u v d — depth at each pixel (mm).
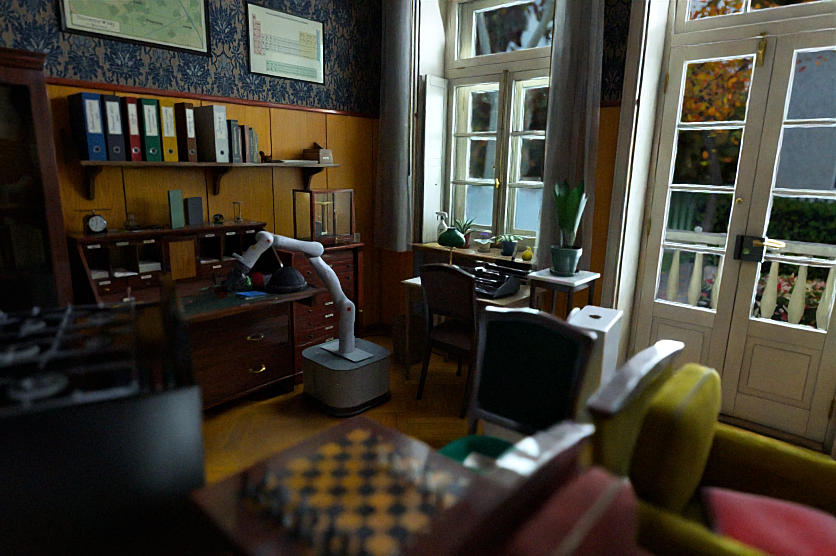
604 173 3016
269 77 3377
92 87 2610
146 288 2765
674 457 1277
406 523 1101
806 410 2786
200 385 2789
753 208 2806
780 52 2626
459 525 827
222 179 3227
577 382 1651
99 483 1246
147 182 2893
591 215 3107
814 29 2522
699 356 3110
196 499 1163
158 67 2856
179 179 3025
